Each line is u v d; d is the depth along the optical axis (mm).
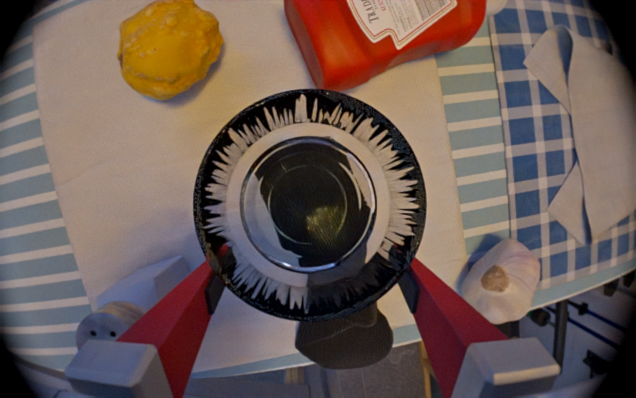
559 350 568
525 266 214
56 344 242
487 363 60
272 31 231
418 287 102
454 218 258
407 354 1199
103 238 236
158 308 84
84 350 61
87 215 233
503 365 59
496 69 247
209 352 253
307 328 243
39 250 233
